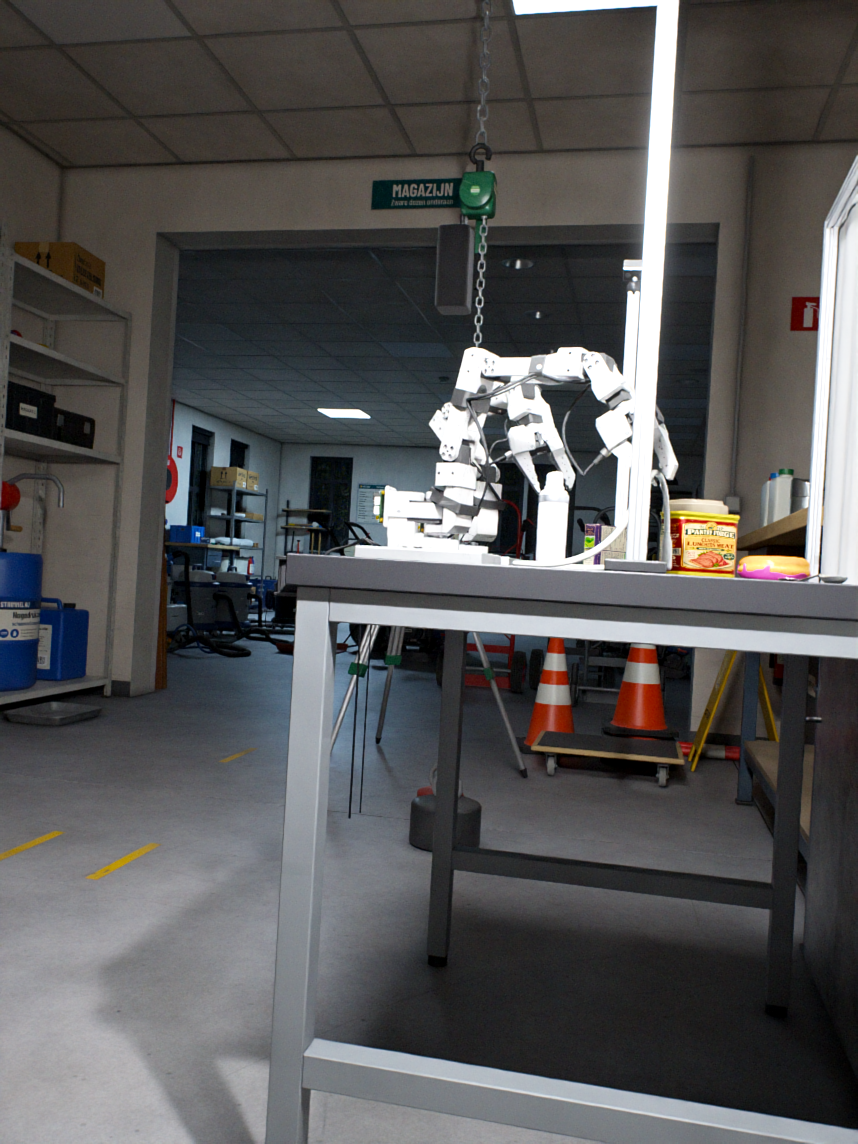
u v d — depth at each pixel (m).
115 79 4.070
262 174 4.821
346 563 1.001
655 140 0.968
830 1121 1.348
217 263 6.528
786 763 1.667
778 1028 1.625
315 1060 1.013
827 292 1.690
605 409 11.235
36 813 2.678
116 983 1.650
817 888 1.729
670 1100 0.966
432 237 4.776
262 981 1.691
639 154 4.439
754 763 2.995
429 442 14.988
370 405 11.900
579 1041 1.539
